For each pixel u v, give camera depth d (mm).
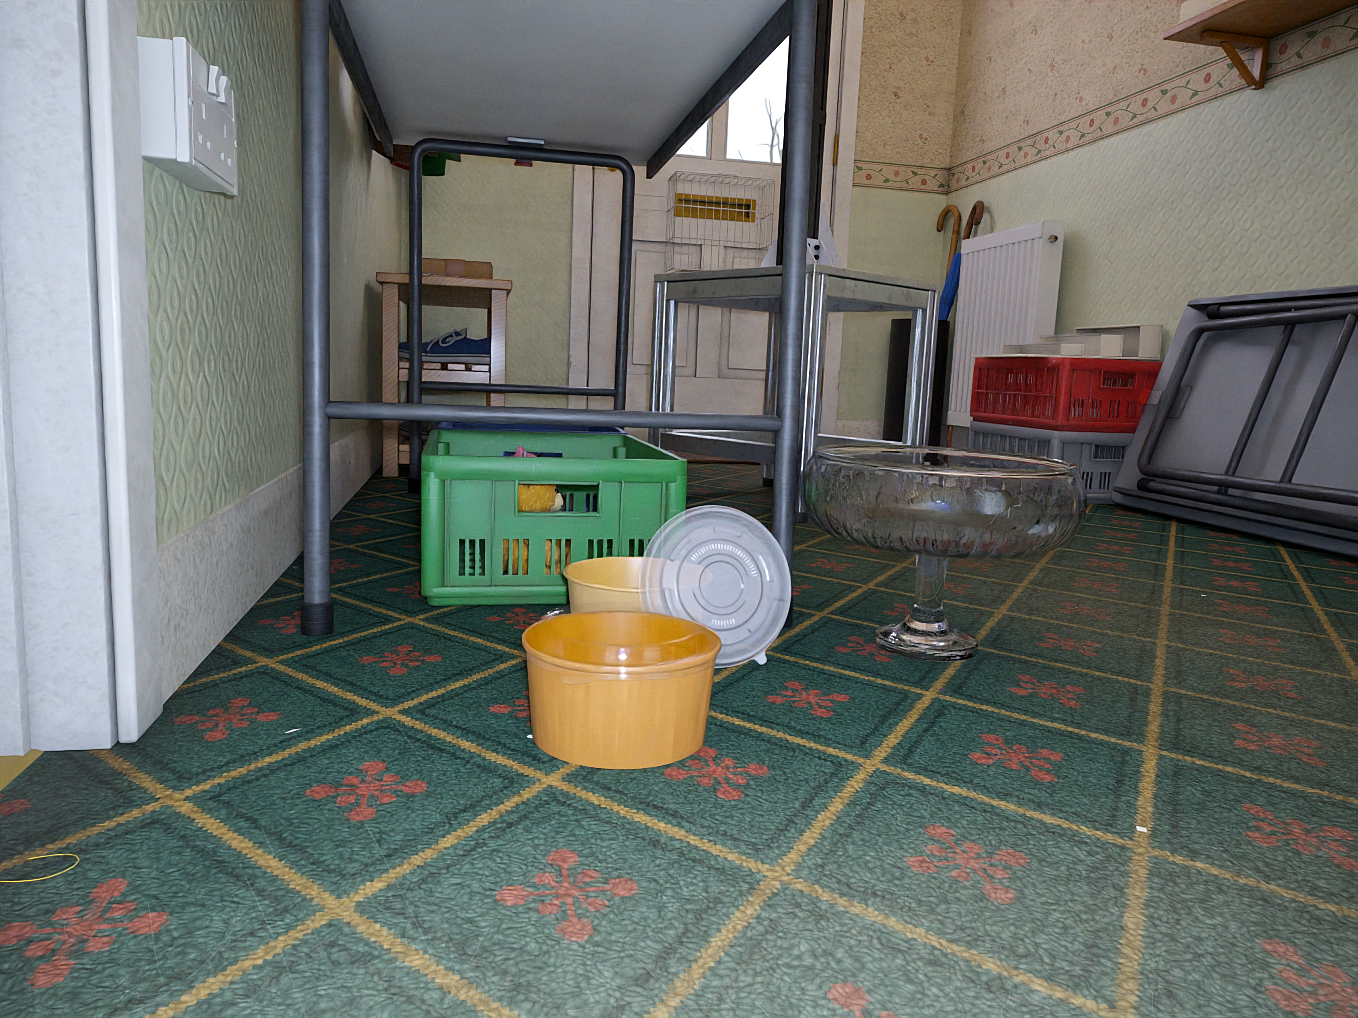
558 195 3074
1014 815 600
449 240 3024
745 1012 405
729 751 682
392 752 655
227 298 924
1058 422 2170
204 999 398
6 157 576
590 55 1308
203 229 841
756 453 1811
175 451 770
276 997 401
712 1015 402
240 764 626
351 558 1275
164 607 726
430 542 1027
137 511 645
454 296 2453
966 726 752
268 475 1117
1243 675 921
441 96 1545
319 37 868
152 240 709
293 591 1085
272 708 726
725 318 3266
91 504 615
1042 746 717
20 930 439
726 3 1103
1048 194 2753
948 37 3267
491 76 1425
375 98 1539
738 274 1813
